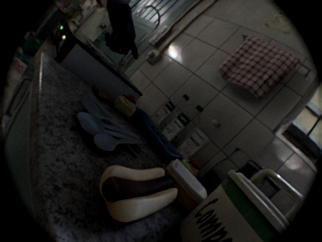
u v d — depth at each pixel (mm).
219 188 197
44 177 124
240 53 629
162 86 880
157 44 1038
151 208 162
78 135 216
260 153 531
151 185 195
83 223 121
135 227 165
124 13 315
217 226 156
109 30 1575
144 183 186
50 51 448
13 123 323
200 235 163
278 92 567
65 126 206
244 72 589
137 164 297
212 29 849
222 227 152
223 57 748
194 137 572
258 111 584
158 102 852
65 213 114
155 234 180
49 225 96
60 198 122
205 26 885
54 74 296
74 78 377
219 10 890
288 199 434
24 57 1626
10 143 288
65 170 150
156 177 230
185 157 567
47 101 211
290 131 2565
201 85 755
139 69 1039
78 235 108
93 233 120
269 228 126
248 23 753
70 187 140
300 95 520
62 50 378
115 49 373
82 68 444
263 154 525
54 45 452
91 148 218
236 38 749
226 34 788
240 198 157
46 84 242
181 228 192
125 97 470
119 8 303
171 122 633
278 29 653
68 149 178
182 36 949
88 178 169
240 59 626
